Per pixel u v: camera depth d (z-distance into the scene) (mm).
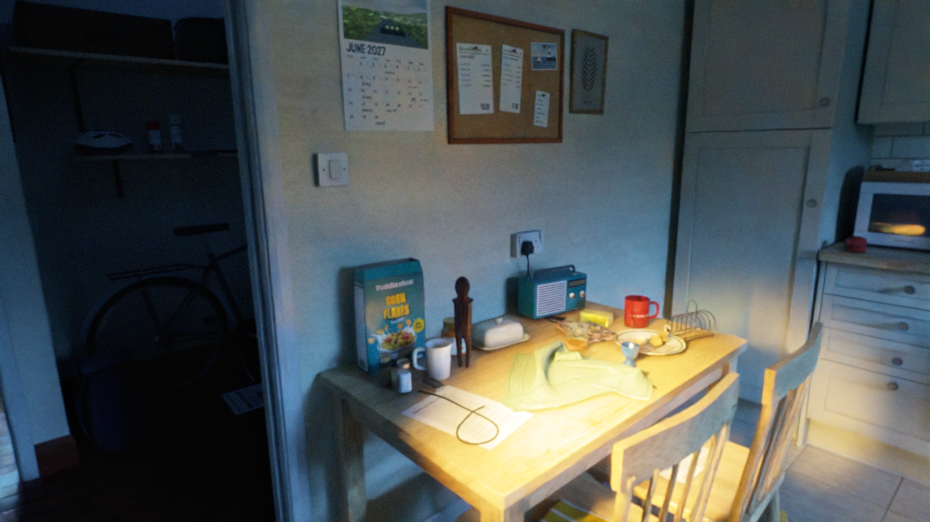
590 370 1409
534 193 1929
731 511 1236
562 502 1308
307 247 1366
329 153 1341
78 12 2329
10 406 2127
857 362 2131
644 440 850
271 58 1221
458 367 1451
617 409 1206
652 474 880
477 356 1524
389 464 1662
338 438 1446
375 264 1437
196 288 2899
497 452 1045
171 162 3029
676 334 1672
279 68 1250
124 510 2009
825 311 2189
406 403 1252
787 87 2160
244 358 3457
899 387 2039
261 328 1362
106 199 2848
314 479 1486
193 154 2851
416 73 1501
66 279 2783
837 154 2145
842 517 1905
